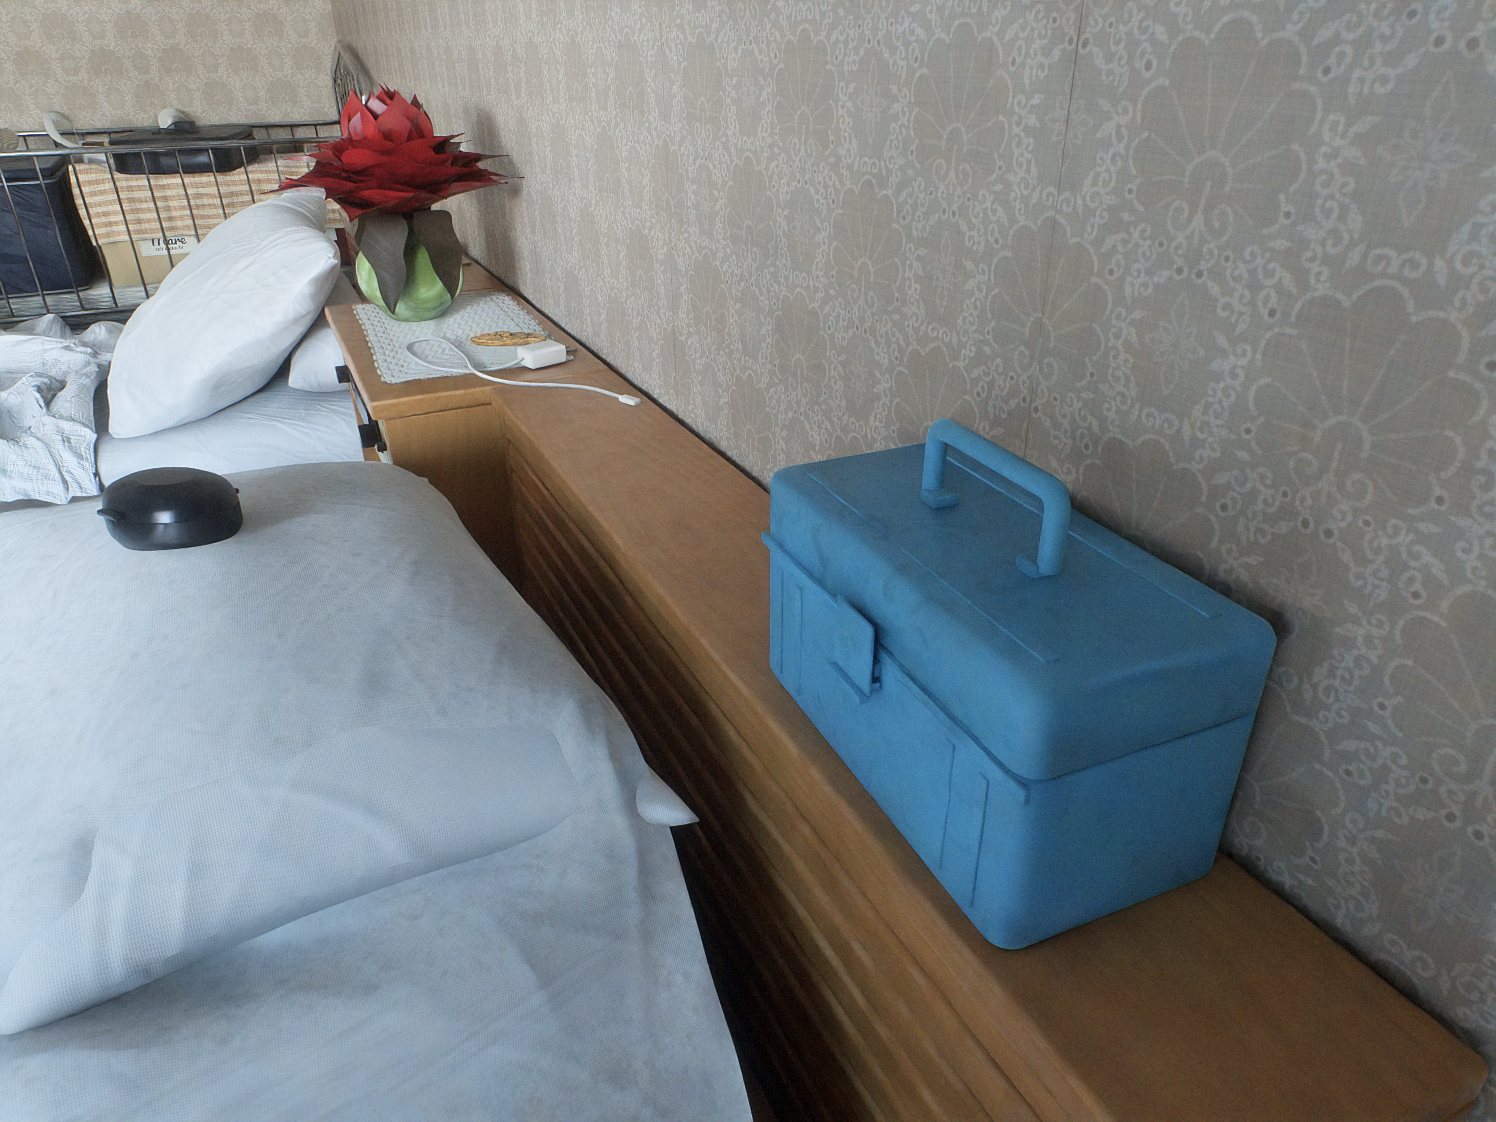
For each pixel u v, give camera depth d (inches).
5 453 57.38
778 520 21.55
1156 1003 15.72
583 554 36.22
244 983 18.78
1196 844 17.24
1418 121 13.35
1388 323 14.28
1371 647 15.58
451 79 66.37
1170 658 14.93
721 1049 20.74
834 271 27.65
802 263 29.16
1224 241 16.39
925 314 24.26
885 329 25.97
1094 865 16.26
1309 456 15.84
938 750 16.89
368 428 46.94
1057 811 15.19
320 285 62.26
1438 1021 15.92
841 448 29.43
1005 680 14.67
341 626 23.13
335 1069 17.98
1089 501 20.53
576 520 36.08
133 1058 16.44
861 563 18.23
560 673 24.58
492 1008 19.43
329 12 116.01
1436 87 13.06
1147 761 15.56
